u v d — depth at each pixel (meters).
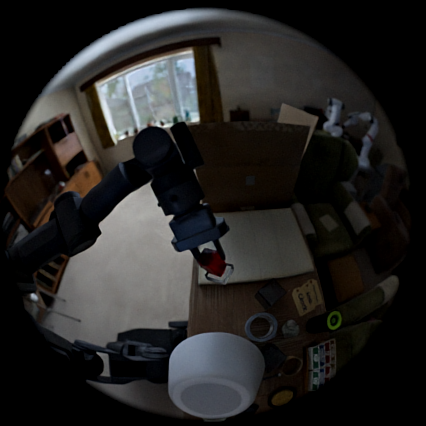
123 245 1.669
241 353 0.175
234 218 0.768
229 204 0.872
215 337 0.217
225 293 0.542
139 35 0.807
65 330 0.836
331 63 0.996
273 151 0.603
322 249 0.879
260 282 0.551
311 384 0.180
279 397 0.182
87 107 1.828
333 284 0.787
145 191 2.376
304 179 1.147
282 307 0.463
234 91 1.879
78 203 0.258
